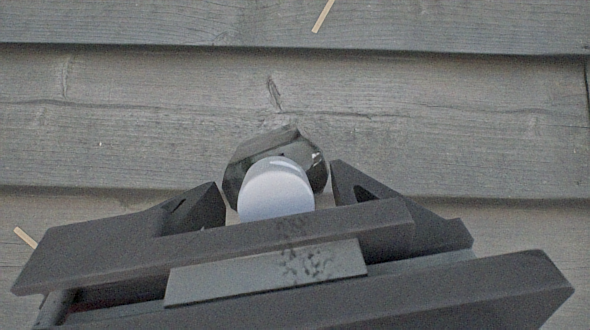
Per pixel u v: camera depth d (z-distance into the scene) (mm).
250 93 327
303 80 328
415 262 63
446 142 316
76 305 71
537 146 314
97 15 344
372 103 323
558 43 332
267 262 62
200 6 344
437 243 84
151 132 321
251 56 333
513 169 311
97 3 346
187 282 62
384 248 67
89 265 66
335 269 59
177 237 68
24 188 313
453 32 335
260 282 59
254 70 331
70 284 65
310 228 64
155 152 318
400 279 53
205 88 328
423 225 89
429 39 334
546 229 301
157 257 64
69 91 330
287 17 340
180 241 67
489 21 337
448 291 50
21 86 331
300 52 333
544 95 323
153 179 313
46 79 332
